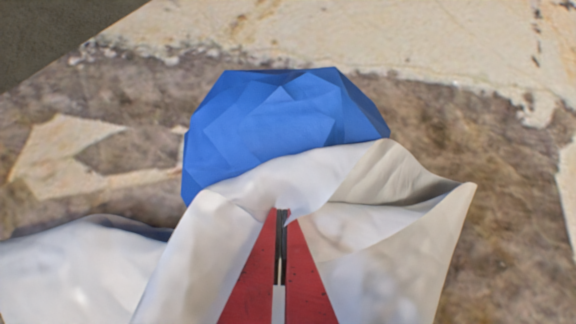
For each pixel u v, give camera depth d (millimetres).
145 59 318
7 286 225
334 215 199
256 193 198
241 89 242
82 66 313
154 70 316
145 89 310
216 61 321
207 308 219
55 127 296
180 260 210
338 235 198
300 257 175
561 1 358
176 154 295
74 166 288
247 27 333
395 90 321
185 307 214
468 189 248
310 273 168
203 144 221
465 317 269
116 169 289
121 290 220
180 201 284
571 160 309
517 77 331
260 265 170
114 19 1211
